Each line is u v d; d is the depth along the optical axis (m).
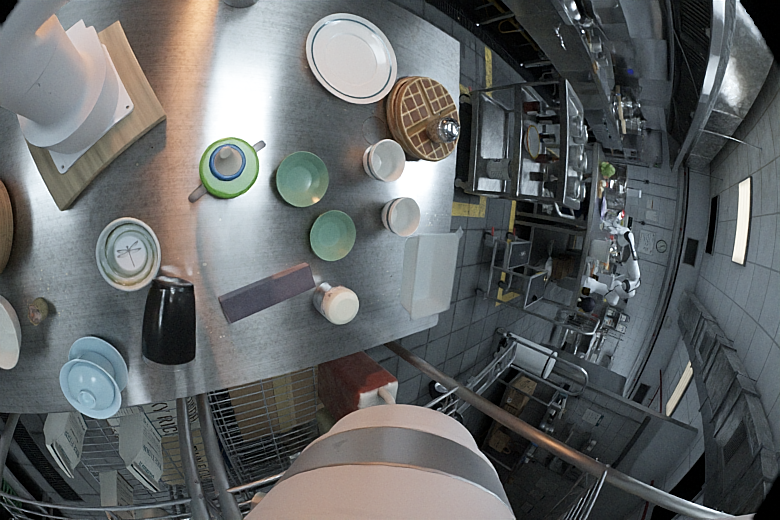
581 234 1.977
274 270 0.403
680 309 3.475
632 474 1.930
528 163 1.475
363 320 0.540
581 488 2.566
